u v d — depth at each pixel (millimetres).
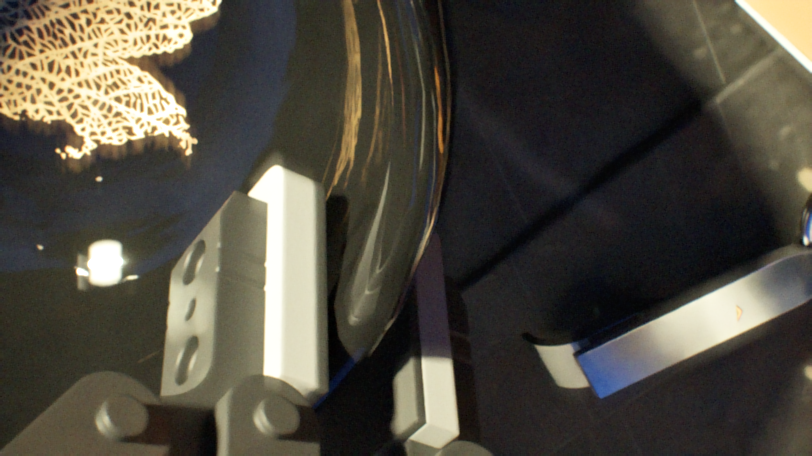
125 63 192
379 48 169
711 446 244
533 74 204
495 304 225
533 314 226
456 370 174
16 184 204
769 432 241
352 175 178
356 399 172
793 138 203
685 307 208
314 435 145
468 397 172
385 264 152
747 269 207
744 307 209
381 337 158
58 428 125
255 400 143
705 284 209
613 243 216
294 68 186
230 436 137
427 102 139
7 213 205
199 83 193
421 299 172
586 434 245
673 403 239
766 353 231
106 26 189
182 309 164
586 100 206
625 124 208
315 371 152
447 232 222
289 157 190
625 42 200
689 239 215
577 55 202
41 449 123
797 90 198
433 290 174
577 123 208
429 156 143
